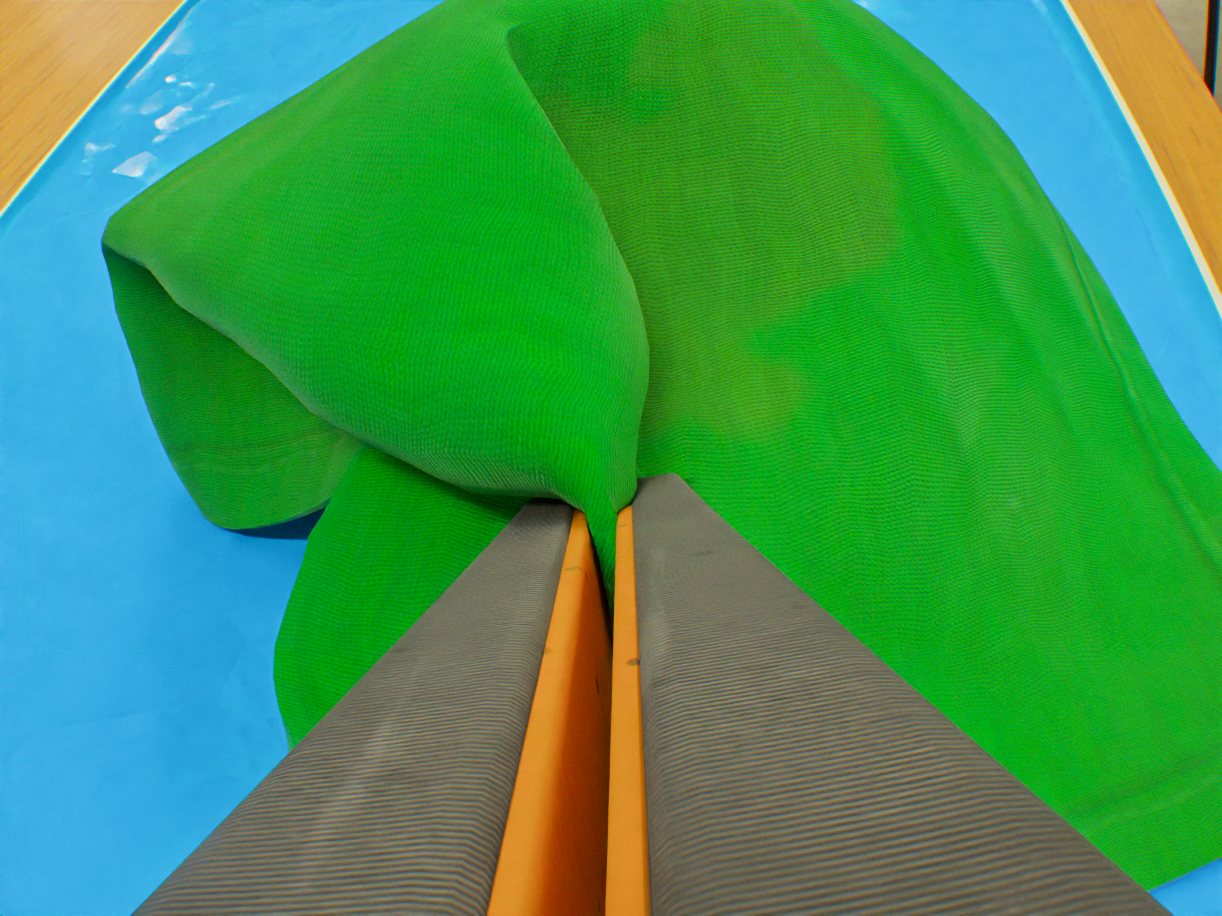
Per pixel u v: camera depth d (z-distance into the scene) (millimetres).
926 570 93
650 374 97
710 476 92
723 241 99
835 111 100
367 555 88
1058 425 107
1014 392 104
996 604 96
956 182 106
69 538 126
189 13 242
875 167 100
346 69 96
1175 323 131
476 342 73
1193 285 136
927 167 103
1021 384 105
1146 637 99
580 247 78
